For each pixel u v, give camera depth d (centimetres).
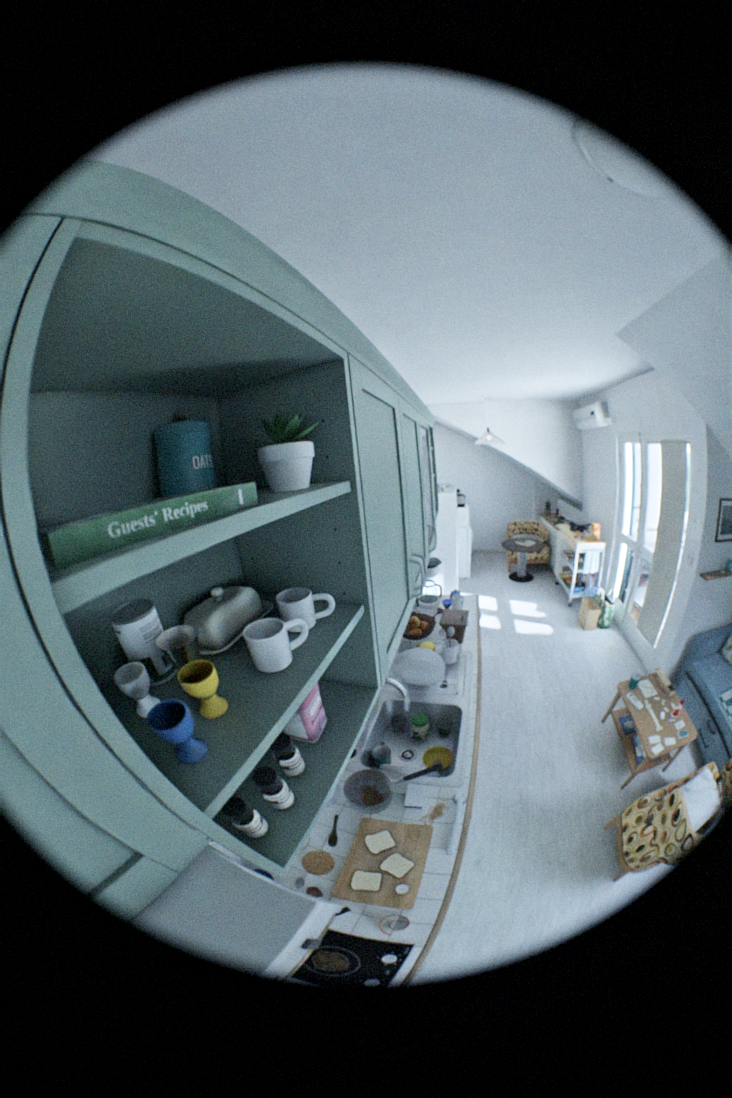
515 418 361.4
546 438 352.4
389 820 59.0
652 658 151.7
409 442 101.5
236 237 15.3
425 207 44.8
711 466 90.4
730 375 37.4
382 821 57.7
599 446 278.8
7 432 5.4
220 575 56.3
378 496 62.8
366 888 32.1
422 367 214.9
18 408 5.7
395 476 78.5
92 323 14.0
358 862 42.4
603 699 154.0
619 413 214.0
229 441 55.7
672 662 123.8
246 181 28.0
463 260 71.1
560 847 55.5
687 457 117.1
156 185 5.3
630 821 35.3
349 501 50.2
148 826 7.7
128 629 28.4
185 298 17.7
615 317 82.8
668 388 120.0
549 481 378.3
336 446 48.5
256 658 34.8
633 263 37.7
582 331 111.9
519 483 491.9
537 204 32.6
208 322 23.6
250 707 28.9
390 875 36.8
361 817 61.0
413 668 114.7
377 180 34.4
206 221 11.7
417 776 69.0
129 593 35.7
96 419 29.2
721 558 95.1
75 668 8.6
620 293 60.9
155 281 13.4
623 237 28.1
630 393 182.3
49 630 7.6
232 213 38.6
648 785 58.3
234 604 45.1
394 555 75.3
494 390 301.0
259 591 62.6
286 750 34.5
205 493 23.2
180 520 20.7
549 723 155.4
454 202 41.0
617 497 247.1
